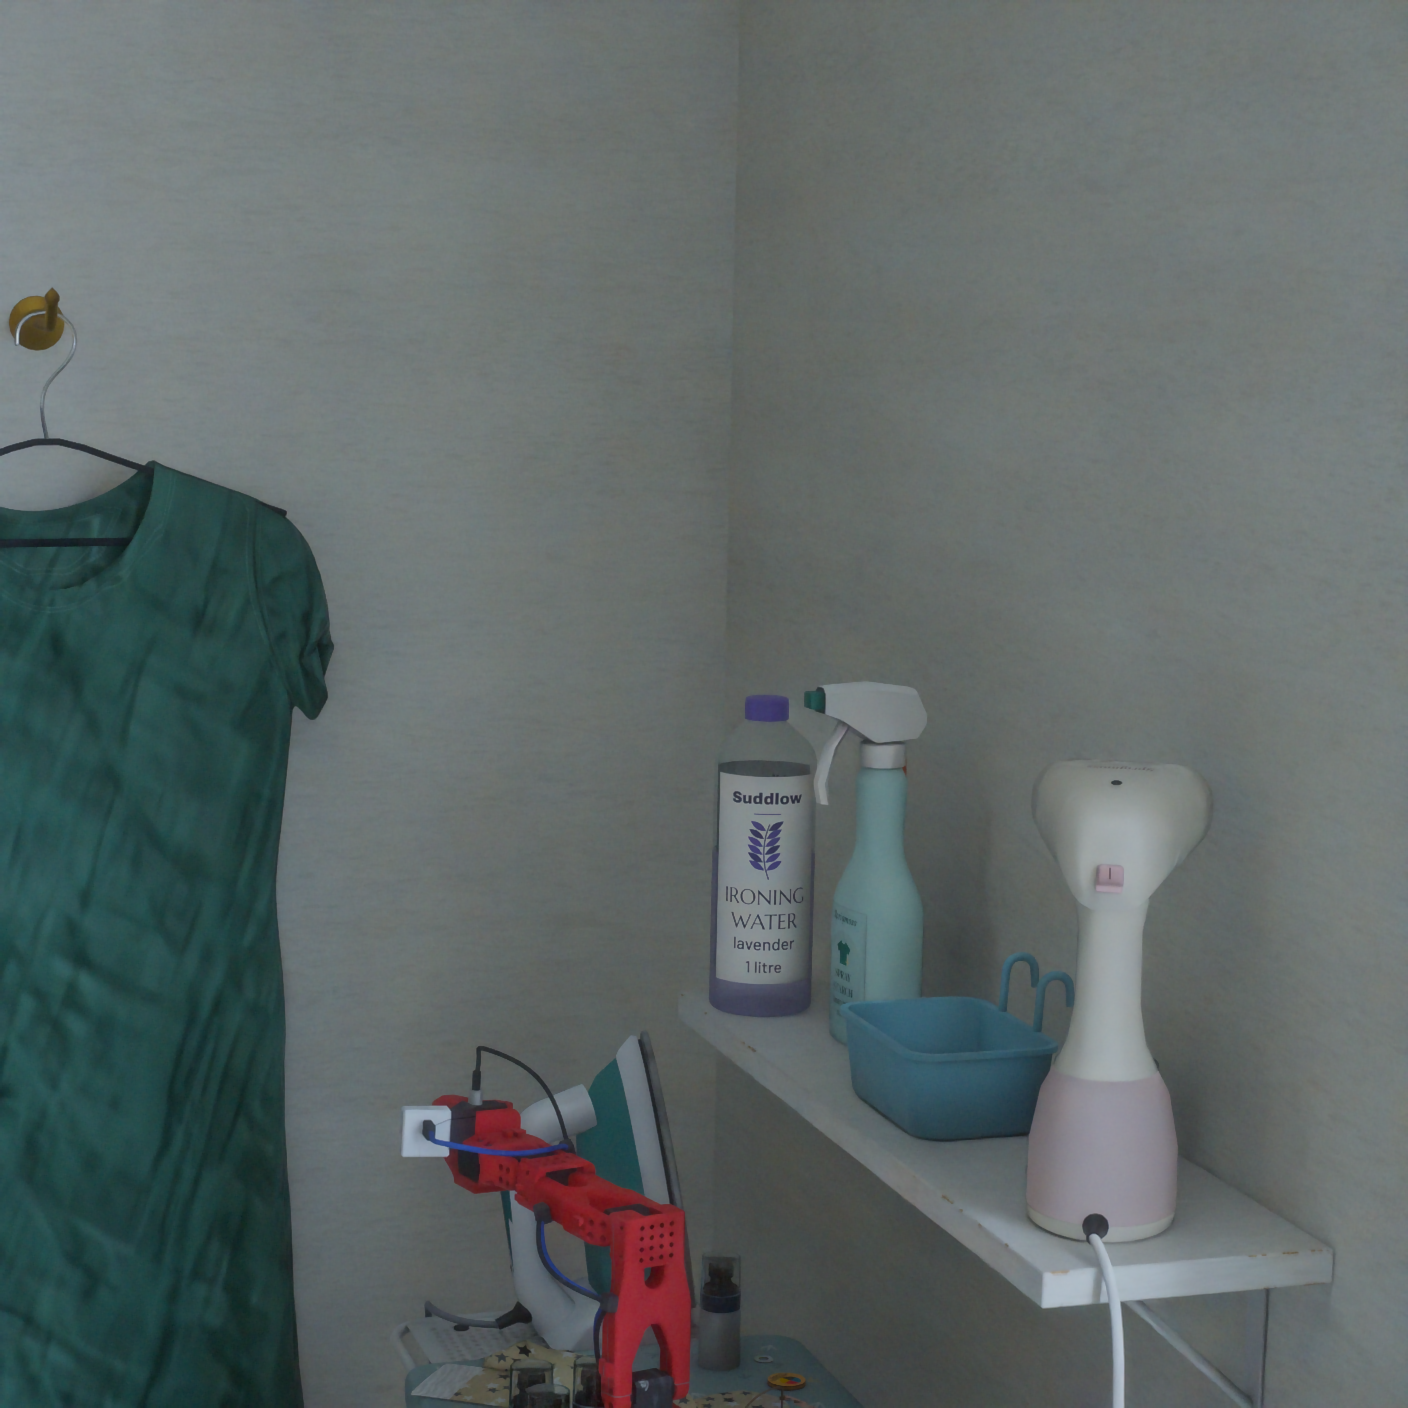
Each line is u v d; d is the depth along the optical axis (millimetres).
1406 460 1763
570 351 2875
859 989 2292
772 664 2830
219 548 2717
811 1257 2764
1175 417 2040
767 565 2838
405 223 2813
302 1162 2907
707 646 2956
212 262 2766
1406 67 1753
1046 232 2230
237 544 2722
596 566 2912
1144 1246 1855
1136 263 2090
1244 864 1961
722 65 2881
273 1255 2803
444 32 2799
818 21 2676
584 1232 2224
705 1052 3013
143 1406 2808
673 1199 2732
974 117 2352
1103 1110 1849
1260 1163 1949
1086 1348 2206
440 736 2889
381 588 2853
